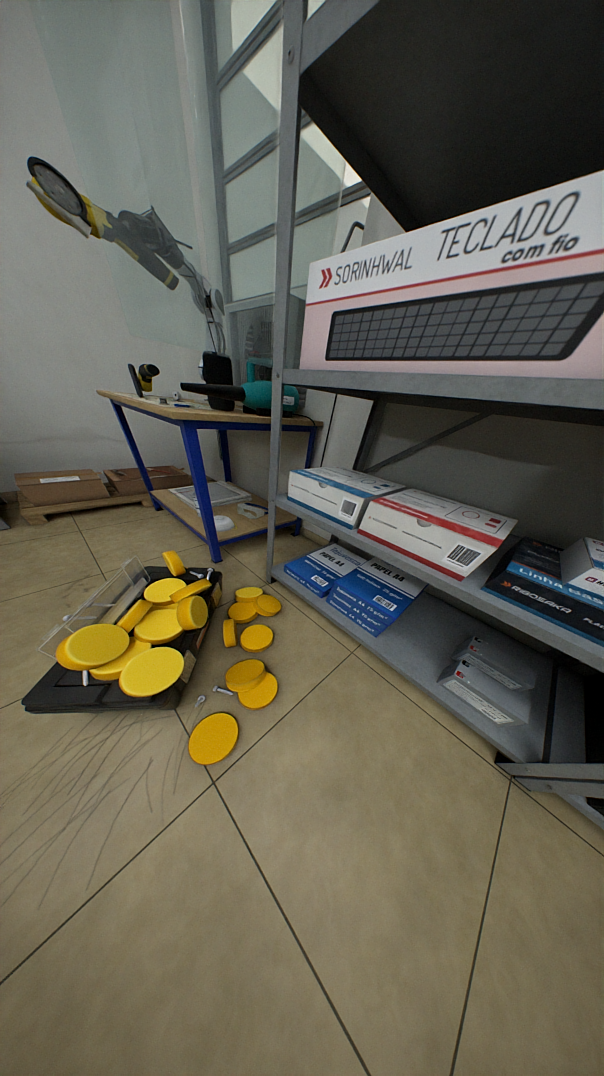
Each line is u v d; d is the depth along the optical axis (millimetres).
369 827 434
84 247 965
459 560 400
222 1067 267
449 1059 283
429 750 545
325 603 798
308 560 931
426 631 745
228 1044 277
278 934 337
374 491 522
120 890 352
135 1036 275
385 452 796
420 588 727
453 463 674
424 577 438
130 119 864
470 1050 289
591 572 313
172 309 1223
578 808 441
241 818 425
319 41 232
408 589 716
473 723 531
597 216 187
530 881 403
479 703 535
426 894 380
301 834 418
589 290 204
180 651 522
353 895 371
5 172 789
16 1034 269
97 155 867
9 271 898
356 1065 275
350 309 338
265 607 793
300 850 403
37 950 309
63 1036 271
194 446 664
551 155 314
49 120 782
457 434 636
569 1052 294
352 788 476
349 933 344
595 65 234
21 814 401
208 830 409
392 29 229
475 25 220
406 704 626
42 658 619
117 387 1288
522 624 356
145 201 988
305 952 328
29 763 453
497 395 261
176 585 648
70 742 486
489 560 495
